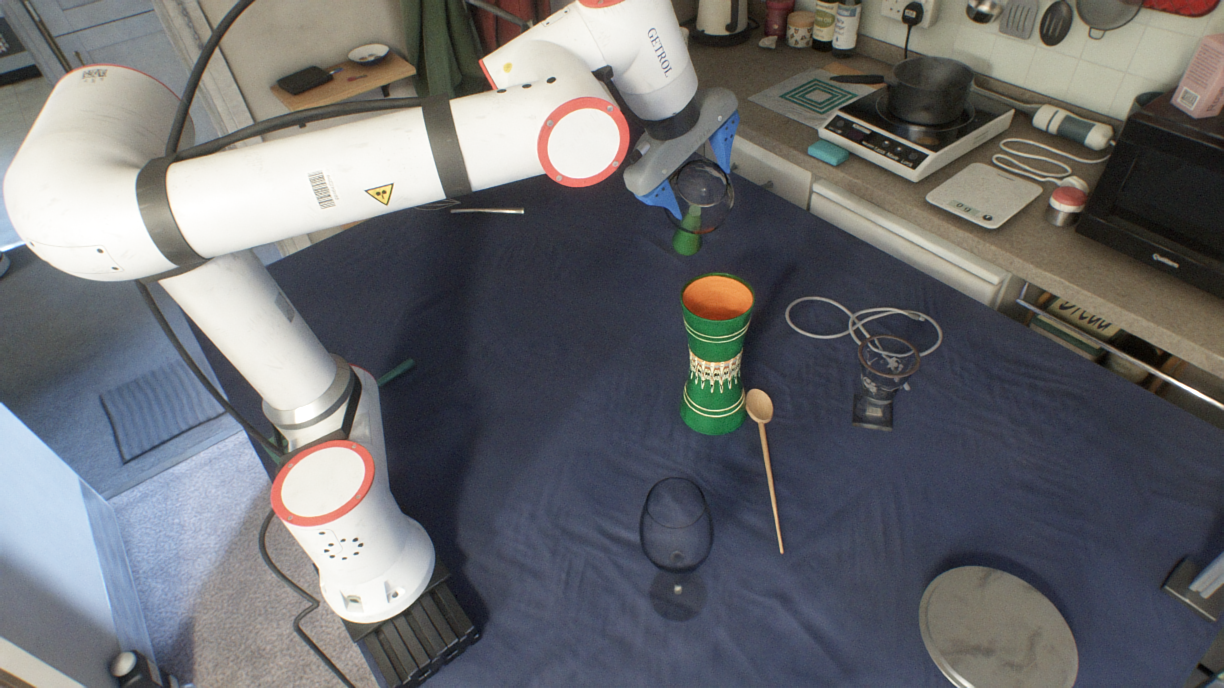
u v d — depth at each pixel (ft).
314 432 2.849
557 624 3.073
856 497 3.406
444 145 1.832
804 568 3.171
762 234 4.921
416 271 4.913
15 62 15.078
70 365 8.764
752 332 4.249
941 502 3.353
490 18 6.464
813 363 4.037
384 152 1.808
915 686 2.791
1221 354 3.762
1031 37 5.387
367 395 3.061
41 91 14.909
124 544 6.875
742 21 6.897
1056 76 5.378
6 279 10.165
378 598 2.915
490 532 3.417
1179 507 3.246
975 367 3.927
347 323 4.578
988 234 4.615
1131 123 3.939
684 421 3.799
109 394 8.321
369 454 2.738
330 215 1.847
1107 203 4.244
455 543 3.389
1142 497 3.295
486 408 3.978
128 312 9.422
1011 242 4.541
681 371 4.068
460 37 6.209
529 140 1.885
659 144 2.514
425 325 4.509
